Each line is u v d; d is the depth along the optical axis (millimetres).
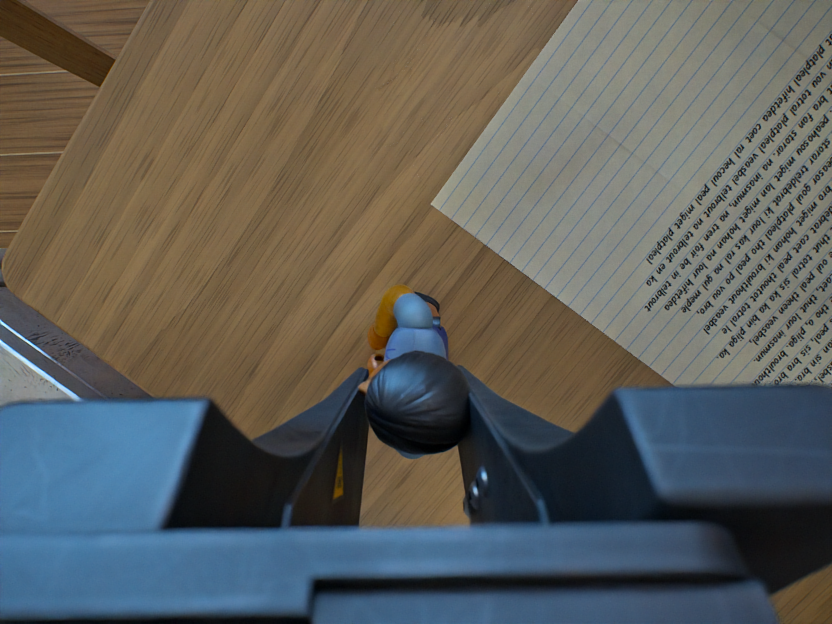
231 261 266
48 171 1043
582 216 247
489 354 261
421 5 241
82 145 264
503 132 245
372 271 260
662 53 234
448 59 243
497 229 251
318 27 246
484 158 247
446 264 256
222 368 274
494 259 254
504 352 260
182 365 276
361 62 247
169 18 252
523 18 238
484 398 115
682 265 246
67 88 1016
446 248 255
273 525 63
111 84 258
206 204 263
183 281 269
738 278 245
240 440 51
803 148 235
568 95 240
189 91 256
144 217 266
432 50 243
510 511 83
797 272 242
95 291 274
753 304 246
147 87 257
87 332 278
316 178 256
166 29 252
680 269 247
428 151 250
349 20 245
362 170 254
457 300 258
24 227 273
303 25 247
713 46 232
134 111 259
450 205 252
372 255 259
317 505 83
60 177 267
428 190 252
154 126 260
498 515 94
